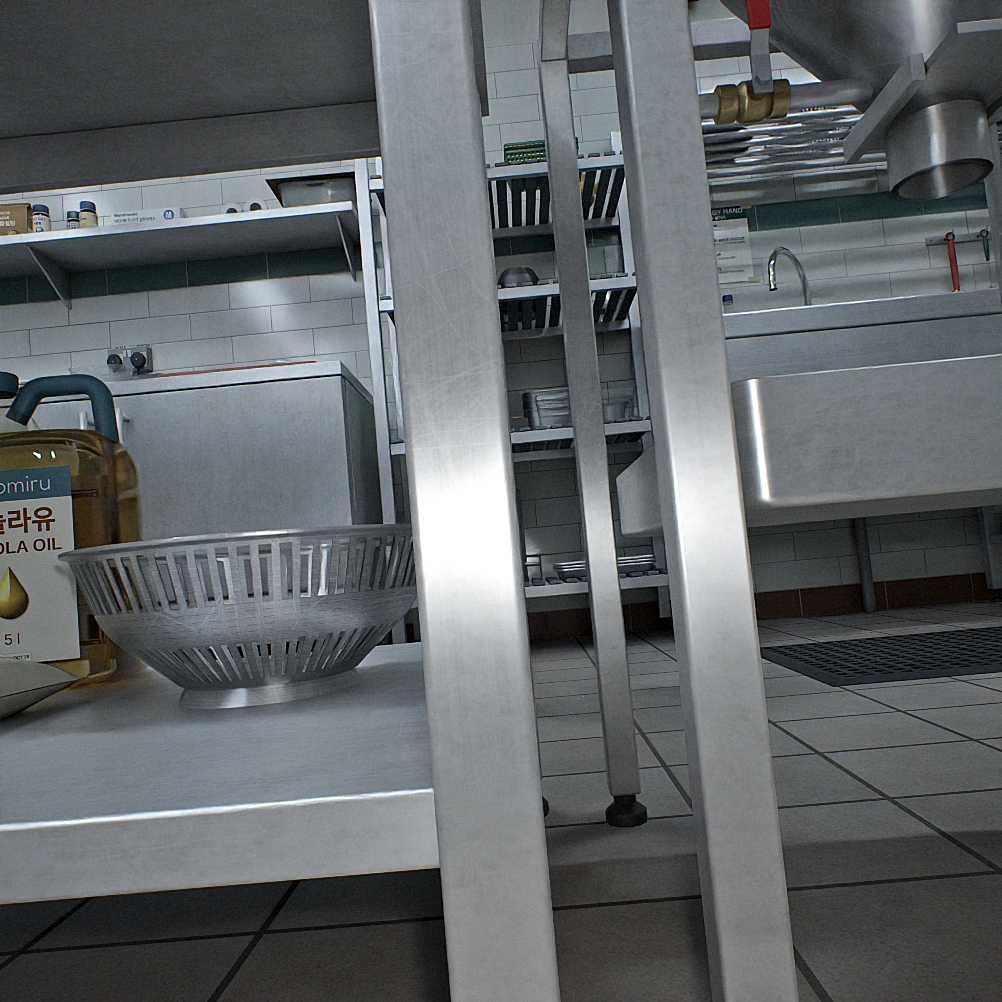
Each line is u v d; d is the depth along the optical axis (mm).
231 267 2964
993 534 2733
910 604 2819
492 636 299
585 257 874
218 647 521
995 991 481
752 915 342
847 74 640
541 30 842
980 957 520
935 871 655
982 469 383
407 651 831
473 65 317
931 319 2183
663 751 1124
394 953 598
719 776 346
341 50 855
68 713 595
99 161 954
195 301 2959
